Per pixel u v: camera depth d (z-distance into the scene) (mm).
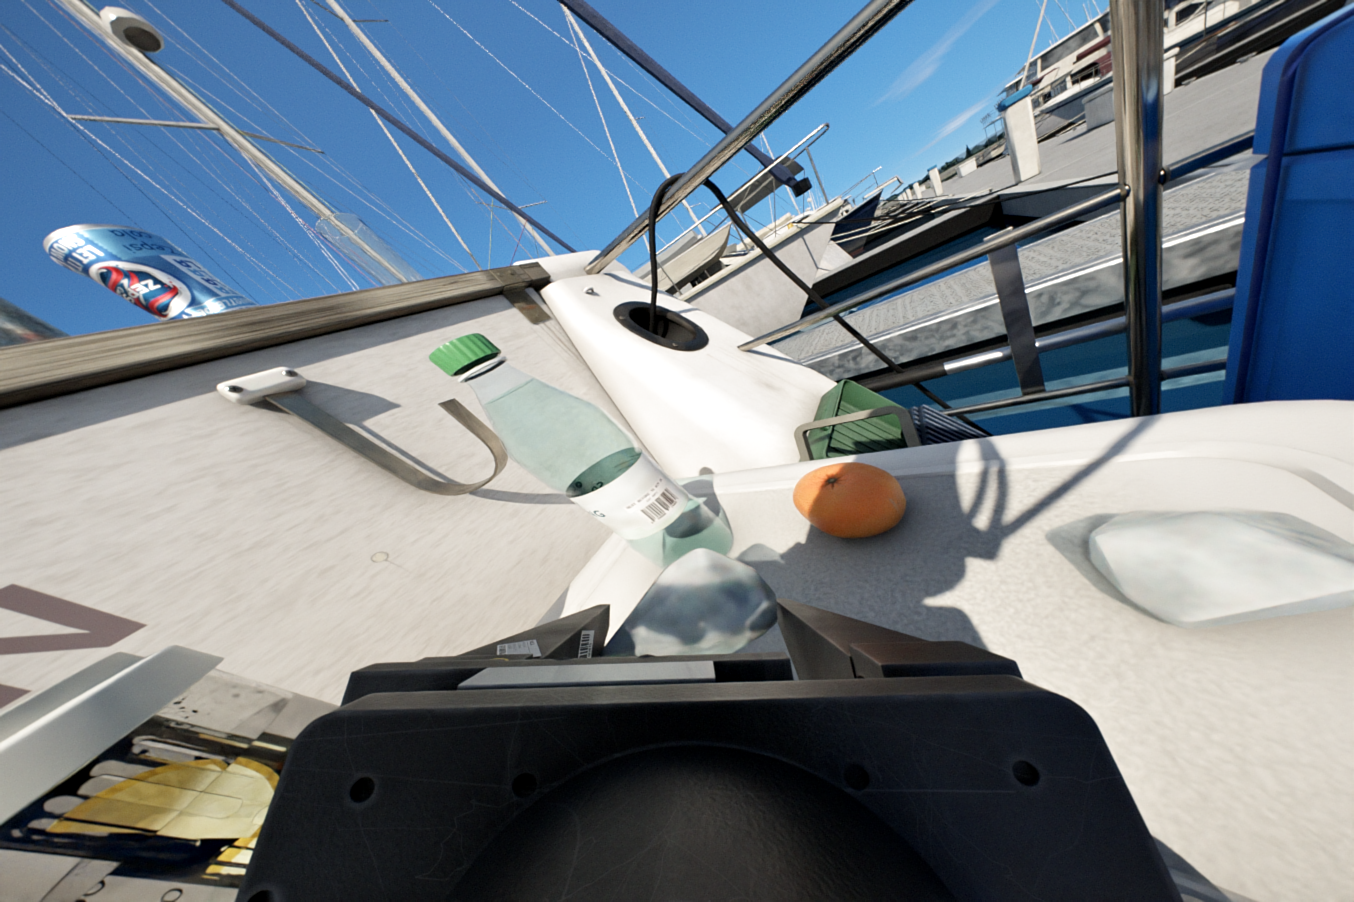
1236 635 106
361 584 292
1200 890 76
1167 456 162
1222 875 77
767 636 180
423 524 334
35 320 250
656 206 472
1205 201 1209
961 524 183
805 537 230
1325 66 205
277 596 258
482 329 431
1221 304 375
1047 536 157
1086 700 109
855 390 576
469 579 350
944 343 1536
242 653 240
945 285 1853
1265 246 271
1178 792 88
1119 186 325
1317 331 269
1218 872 77
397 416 342
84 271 261
